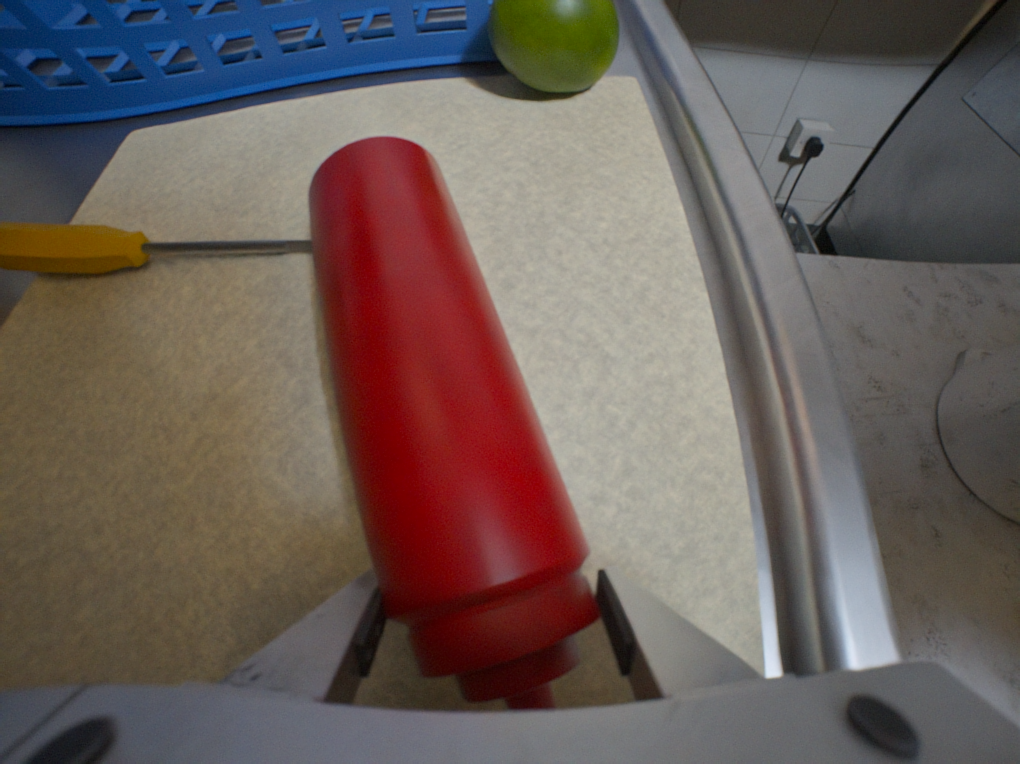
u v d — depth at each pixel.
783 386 0.149
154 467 0.158
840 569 0.118
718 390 0.166
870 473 0.310
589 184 0.214
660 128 0.239
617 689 0.124
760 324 0.163
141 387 0.174
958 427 0.304
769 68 0.778
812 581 0.122
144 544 0.145
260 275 0.197
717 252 0.197
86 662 0.127
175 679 0.125
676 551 0.142
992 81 0.656
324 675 0.071
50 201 0.242
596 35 0.199
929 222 0.784
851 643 0.109
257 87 0.272
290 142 0.241
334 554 0.145
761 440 0.160
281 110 0.259
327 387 0.172
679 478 0.153
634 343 0.176
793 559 0.133
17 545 0.145
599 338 0.177
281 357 0.178
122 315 0.192
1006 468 0.274
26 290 0.208
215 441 0.163
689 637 0.084
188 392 0.172
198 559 0.143
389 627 0.134
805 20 0.686
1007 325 0.364
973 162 0.687
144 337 0.186
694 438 0.159
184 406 0.170
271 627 0.134
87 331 0.189
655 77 0.256
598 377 0.170
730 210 0.184
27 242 0.185
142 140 0.260
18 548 0.145
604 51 0.210
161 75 0.255
